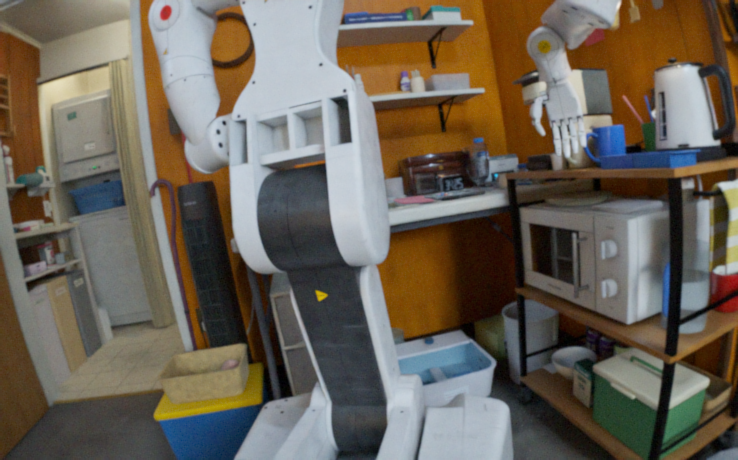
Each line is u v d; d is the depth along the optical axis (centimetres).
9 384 127.9
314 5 52.0
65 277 211.0
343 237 51.0
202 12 62.9
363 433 67.4
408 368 158.4
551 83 78.4
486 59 177.0
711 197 57.3
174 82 59.8
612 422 85.7
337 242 51.5
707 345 88.8
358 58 165.2
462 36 173.2
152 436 133.8
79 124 256.8
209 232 138.7
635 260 75.6
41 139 238.6
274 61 54.1
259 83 54.8
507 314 149.6
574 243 87.2
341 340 63.1
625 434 80.7
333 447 70.6
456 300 188.6
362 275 60.3
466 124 178.8
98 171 267.5
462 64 175.0
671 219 60.0
